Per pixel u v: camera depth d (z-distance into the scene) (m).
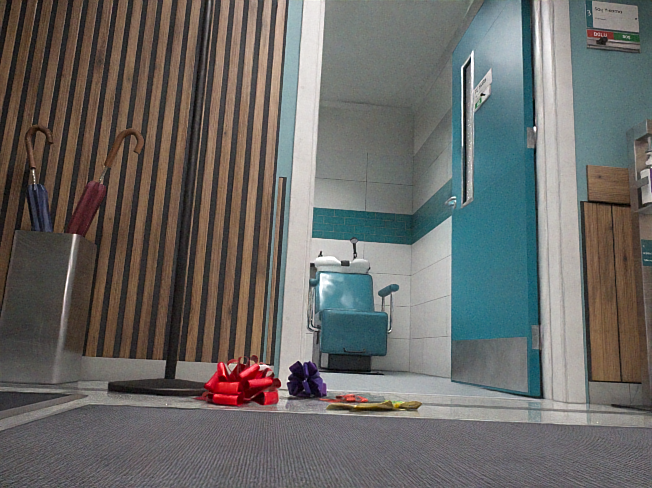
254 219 1.998
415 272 5.006
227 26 2.143
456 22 4.026
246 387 1.303
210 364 1.883
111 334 1.869
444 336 4.048
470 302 2.857
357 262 4.562
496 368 2.470
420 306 4.756
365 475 0.600
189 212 1.700
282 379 1.891
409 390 2.221
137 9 2.111
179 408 1.137
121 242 1.933
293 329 1.928
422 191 4.959
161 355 1.872
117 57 2.065
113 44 2.074
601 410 1.710
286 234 2.006
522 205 2.324
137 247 1.935
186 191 1.710
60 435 0.745
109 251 1.925
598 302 2.071
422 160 5.036
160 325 1.891
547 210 2.203
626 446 0.928
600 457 0.798
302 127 2.078
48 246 1.679
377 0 3.823
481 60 2.945
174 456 0.647
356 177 5.293
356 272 4.577
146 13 2.119
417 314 4.836
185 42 2.112
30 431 0.770
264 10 2.165
